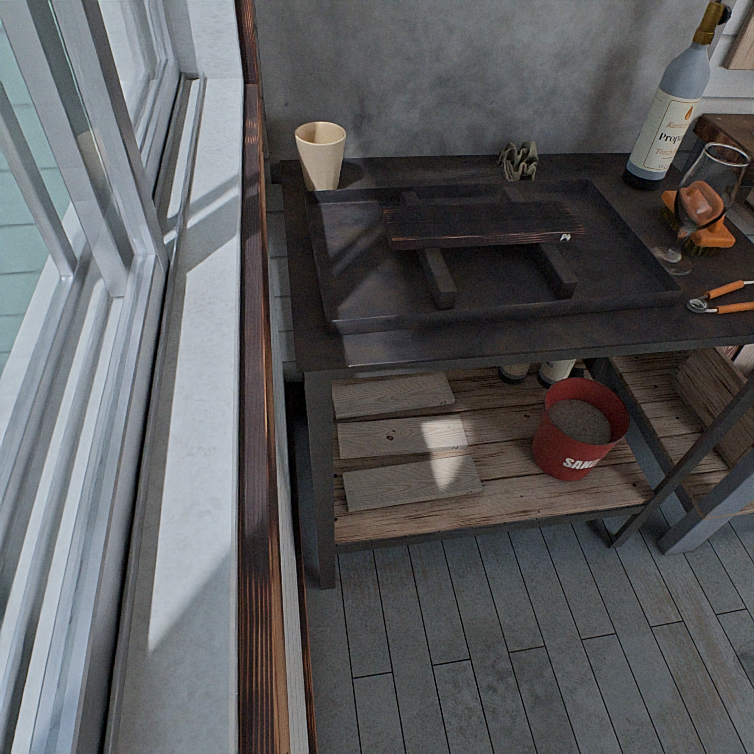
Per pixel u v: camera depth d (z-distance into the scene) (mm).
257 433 358
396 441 1259
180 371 374
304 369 675
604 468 1261
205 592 277
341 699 1132
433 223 806
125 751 229
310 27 860
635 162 997
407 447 1250
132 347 339
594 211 952
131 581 270
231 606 273
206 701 244
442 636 1227
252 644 272
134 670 251
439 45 911
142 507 300
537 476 1238
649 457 1583
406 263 822
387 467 1212
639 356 1551
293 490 1297
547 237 813
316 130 916
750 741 1111
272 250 1184
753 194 1130
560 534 1408
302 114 963
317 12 845
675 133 933
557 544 1389
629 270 842
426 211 827
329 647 1199
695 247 874
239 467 342
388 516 1153
